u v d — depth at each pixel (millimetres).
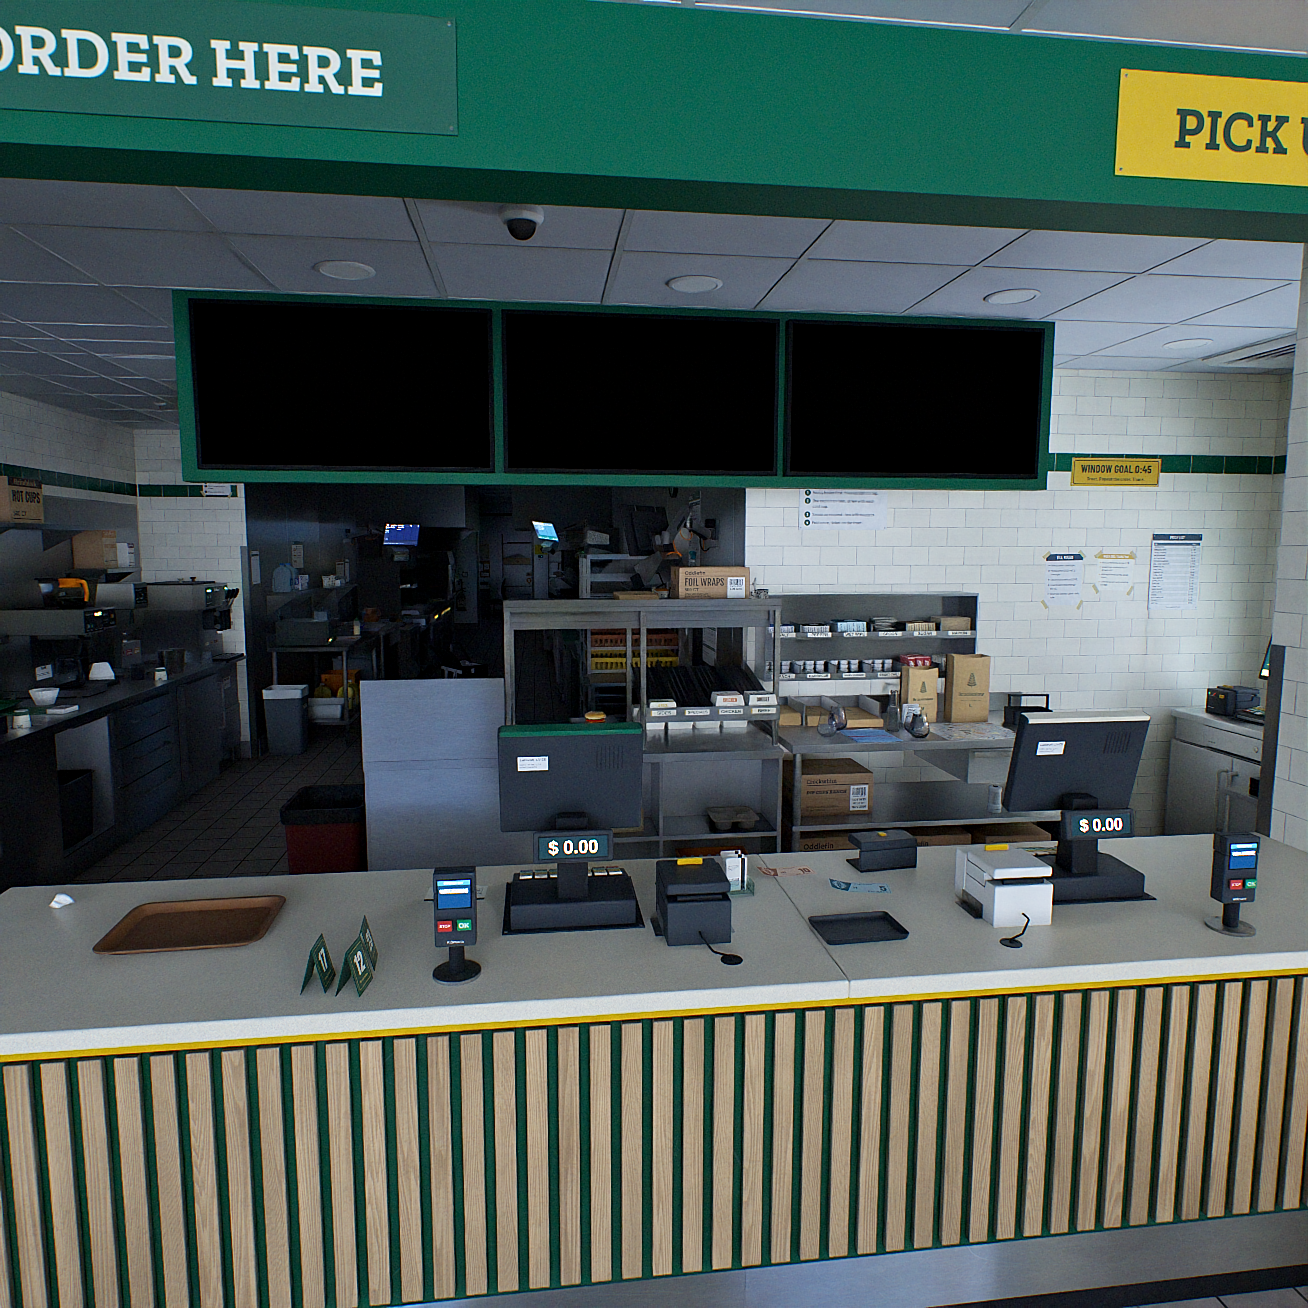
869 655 4634
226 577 7217
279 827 5570
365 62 1468
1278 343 3928
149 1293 1687
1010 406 3602
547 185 1584
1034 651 4760
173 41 1428
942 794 4458
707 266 2938
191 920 2051
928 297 3288
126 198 2370
